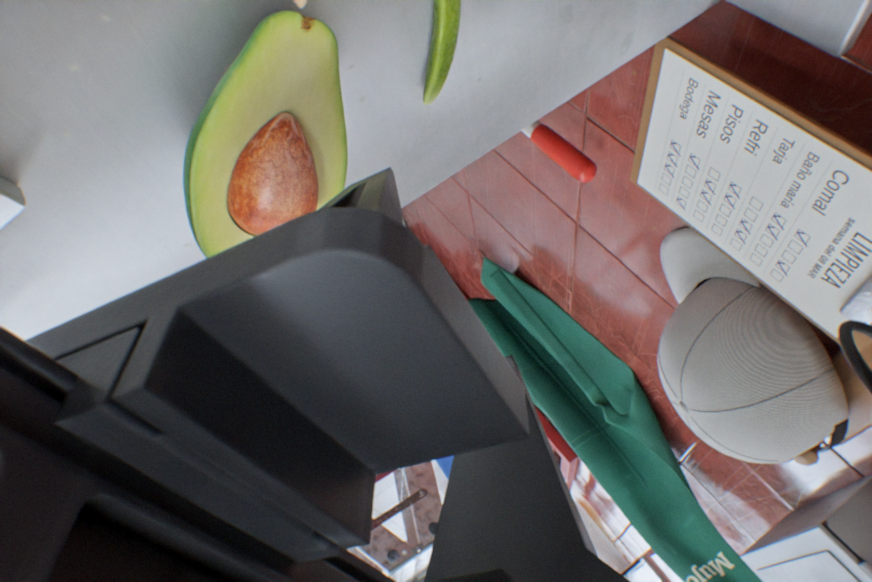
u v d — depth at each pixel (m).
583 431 1.082
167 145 0.242
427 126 0.322
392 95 0.293
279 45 0.219
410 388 0.051
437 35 0.274
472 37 0.297
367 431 0.056
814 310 0.454
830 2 0.344
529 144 0.813
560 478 0.141
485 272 1.217
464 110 0.330
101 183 0.237
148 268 0.279
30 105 0.203
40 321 0.265
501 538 0.138
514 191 0.955
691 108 0.439
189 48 0.220
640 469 1.055
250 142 0.226
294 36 0.221
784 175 0.402
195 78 0.229
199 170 0.219
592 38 0.351
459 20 0.272
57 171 0.223
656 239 0.683
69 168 0.225
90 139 0.222
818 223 0.401
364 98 0.284
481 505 0.144
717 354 0.529
